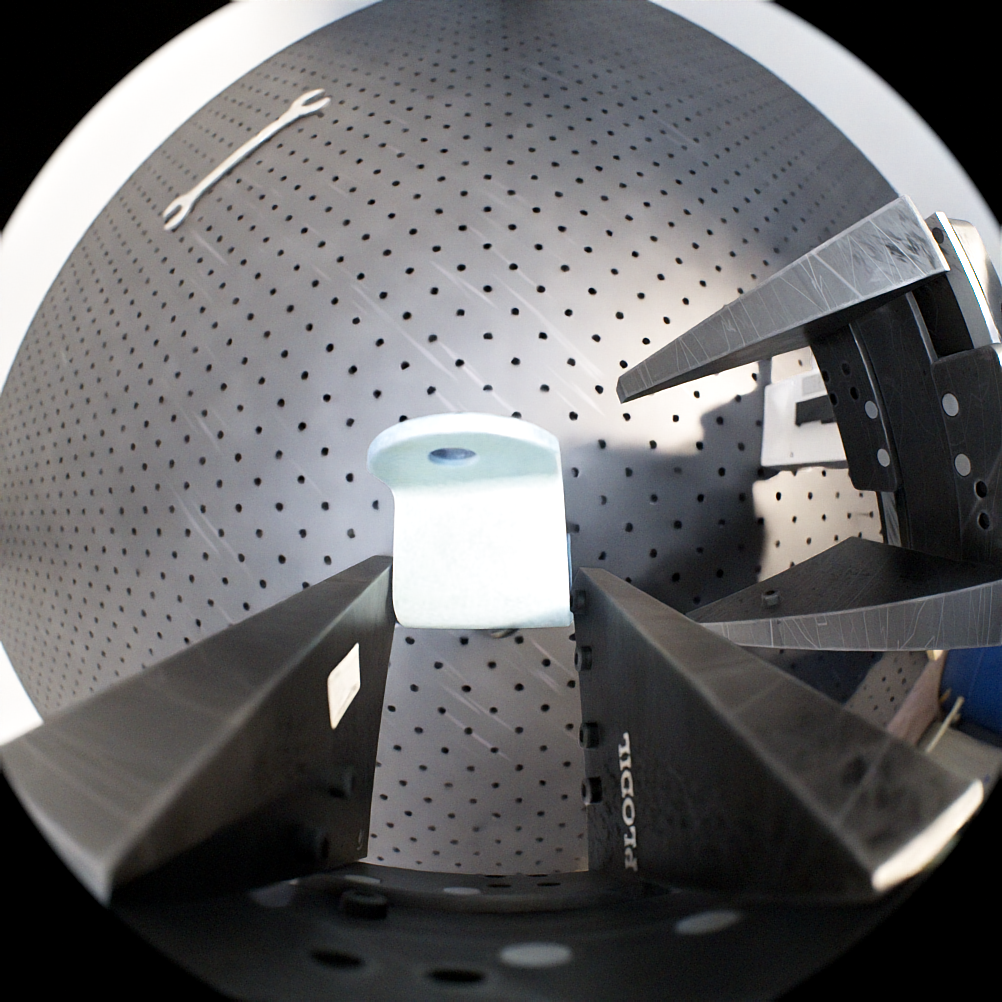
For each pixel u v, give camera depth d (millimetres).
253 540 252
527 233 250
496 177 248
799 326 71
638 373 105
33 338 234
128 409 245
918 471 73
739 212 253
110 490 249
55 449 242
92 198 206
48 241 187
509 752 262
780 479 261
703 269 254
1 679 212
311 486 252
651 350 255
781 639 91
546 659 272
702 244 254
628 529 266
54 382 239
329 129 241
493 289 251
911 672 274
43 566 245
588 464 257
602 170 250
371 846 262
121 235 236
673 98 248
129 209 235
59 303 235
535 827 265
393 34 236
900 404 74
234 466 250
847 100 198
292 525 253
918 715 1151
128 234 237
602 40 242
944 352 57
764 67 246
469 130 246
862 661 270
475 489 93
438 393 253
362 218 247
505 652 259
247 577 253
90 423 244
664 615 67
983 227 156
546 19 239
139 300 241
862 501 264
